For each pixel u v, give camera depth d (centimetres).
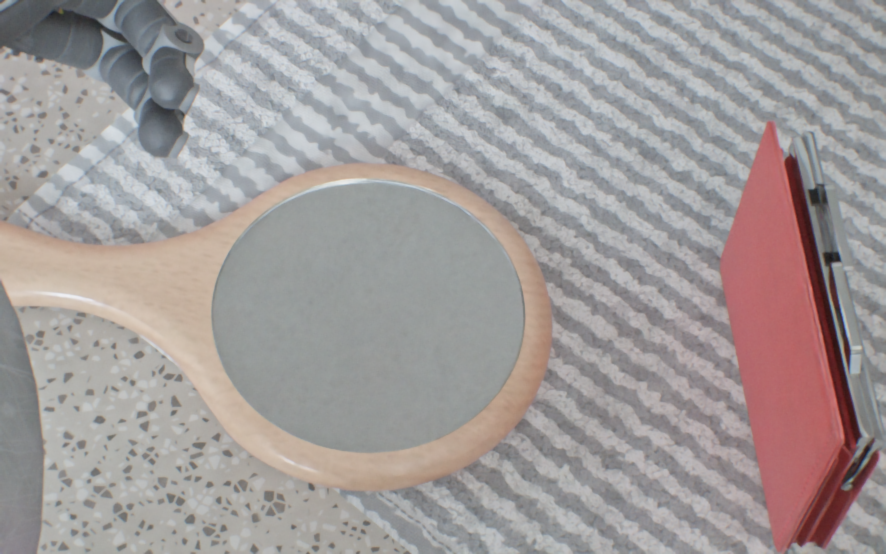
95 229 63.1
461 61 67.1
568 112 66.2
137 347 61.4
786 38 68.2
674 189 64.8
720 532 58.7
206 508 58.8
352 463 57.8
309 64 66.8
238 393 58.8
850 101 67.0
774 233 55.8
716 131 66.1
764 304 57.4
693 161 65.4
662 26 68.2
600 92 66.7
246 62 66.7
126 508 58.7
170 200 63.8
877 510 59.3
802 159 56.1
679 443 60.1
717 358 61.7
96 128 65.6
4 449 19.2
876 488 59.6
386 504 58.7
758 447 59.4
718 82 67.1
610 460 59.7
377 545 58.4
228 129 65.3
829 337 54.1
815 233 54.9
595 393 60.9
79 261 60.8
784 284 55.1
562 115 66.1
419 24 67.8
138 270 60.8
